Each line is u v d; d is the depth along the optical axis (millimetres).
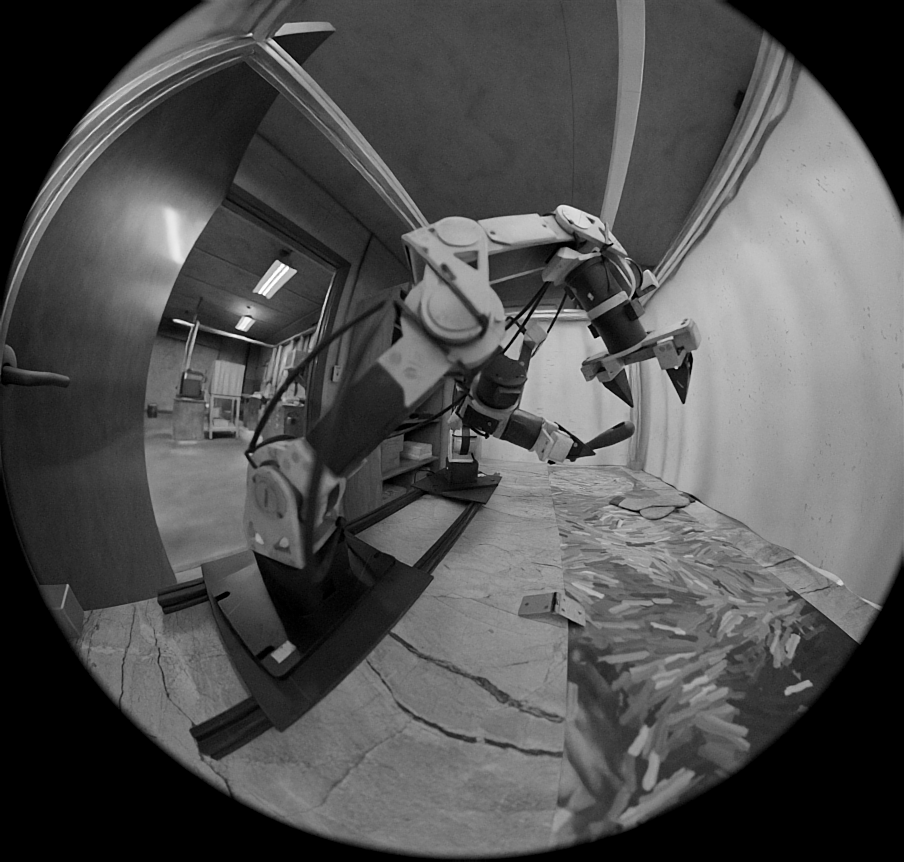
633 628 75
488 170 836
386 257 1640
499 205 1127
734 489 168
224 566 75
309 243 897
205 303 2004
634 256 1286
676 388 149
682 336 119
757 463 127
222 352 3708
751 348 154
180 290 1325
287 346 3765
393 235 1456
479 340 133
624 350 176
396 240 1525
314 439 109
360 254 1338
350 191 917
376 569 160
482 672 67
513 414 269
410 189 988
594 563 194
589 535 268
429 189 1000
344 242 1160
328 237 1018
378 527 292
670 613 69
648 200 705
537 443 248
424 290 121
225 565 77
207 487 834
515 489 534
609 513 331
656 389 557
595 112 311
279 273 1667
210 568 61
